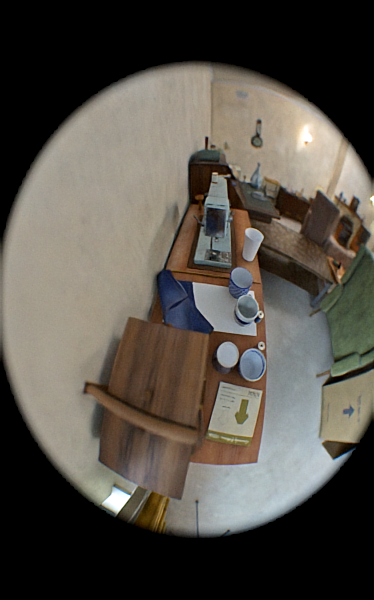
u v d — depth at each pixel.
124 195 0.260
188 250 0.666
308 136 0.975
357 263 0.555
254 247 0.555
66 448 0.084
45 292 0.109
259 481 0.537
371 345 0.359
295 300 1.402
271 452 0.680
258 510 0.328
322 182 1.625
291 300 1.403
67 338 0.156
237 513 0.353
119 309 0.325
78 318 0.185
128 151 0.209
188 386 0.220
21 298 0.064
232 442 0.289
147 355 0.245
